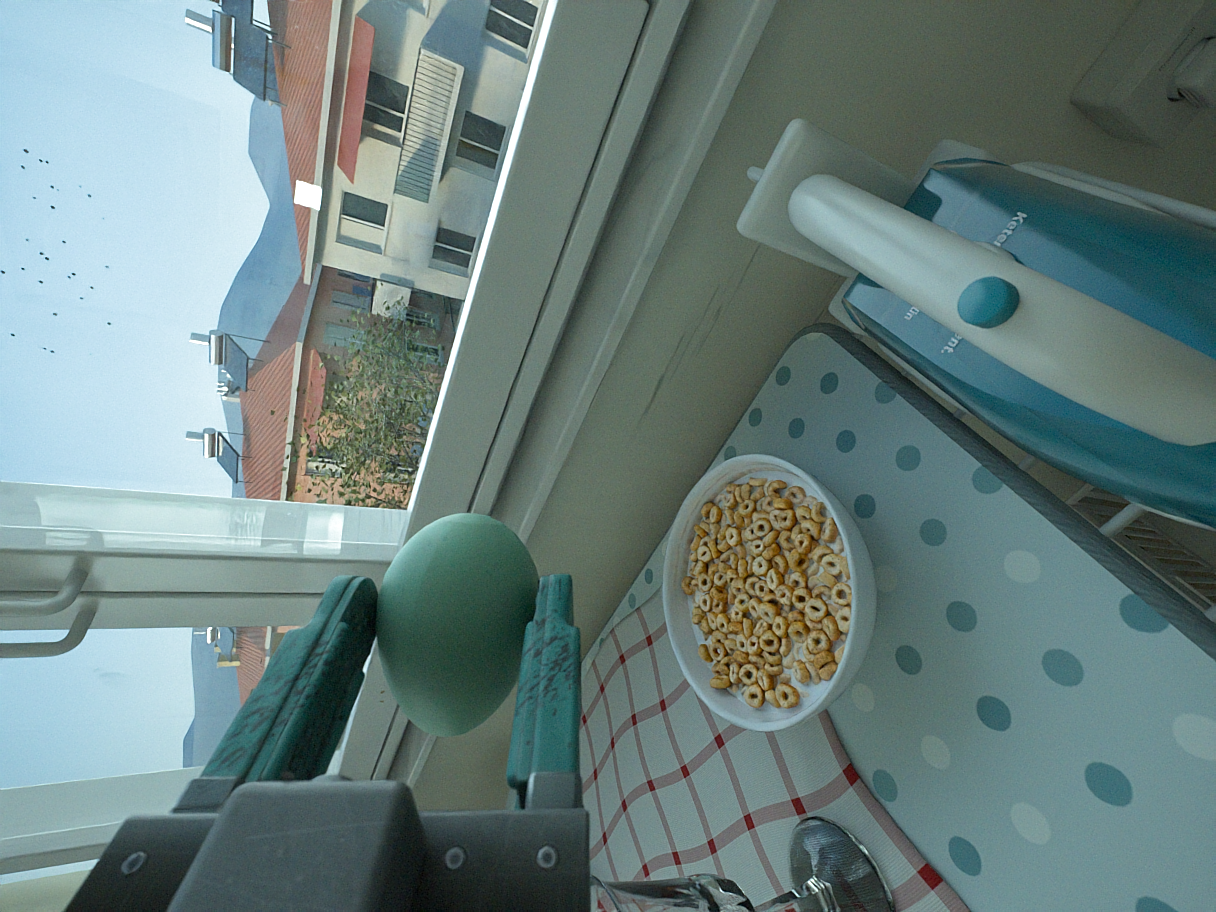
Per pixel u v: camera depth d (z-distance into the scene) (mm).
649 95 339
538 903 98
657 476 579
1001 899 250
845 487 353
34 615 417
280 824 90
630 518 612
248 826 89
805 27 344
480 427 471
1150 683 216
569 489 554
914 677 298
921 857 279
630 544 643
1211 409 159
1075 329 154
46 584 449
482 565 182
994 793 258
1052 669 245
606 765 563
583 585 670
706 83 317
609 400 494
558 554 617
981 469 282
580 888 100
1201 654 205
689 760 451
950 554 290
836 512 287
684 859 440
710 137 322
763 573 337
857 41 358
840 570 295
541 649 159
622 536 629
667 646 498
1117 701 224
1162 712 212
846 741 329
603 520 601
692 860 432
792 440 399
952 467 295
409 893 95
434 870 103
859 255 215
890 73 377
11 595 448
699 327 470
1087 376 157
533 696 145
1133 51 394
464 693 177
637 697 530
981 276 172
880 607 321
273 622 555
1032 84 412
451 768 902
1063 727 238
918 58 376
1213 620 214
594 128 346
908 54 373
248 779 127
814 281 473
